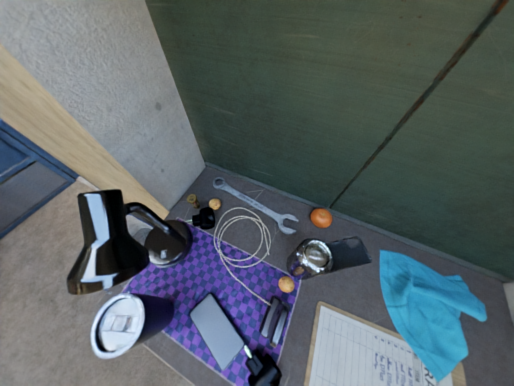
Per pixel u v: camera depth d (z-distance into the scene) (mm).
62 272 1338
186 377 354
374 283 447
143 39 317
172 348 381
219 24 290
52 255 1415
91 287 228
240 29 282
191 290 446
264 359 345
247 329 399
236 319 410
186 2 284
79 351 1066
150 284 455
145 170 434
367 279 453
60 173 1705
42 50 211
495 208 318
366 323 398
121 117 334
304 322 405
